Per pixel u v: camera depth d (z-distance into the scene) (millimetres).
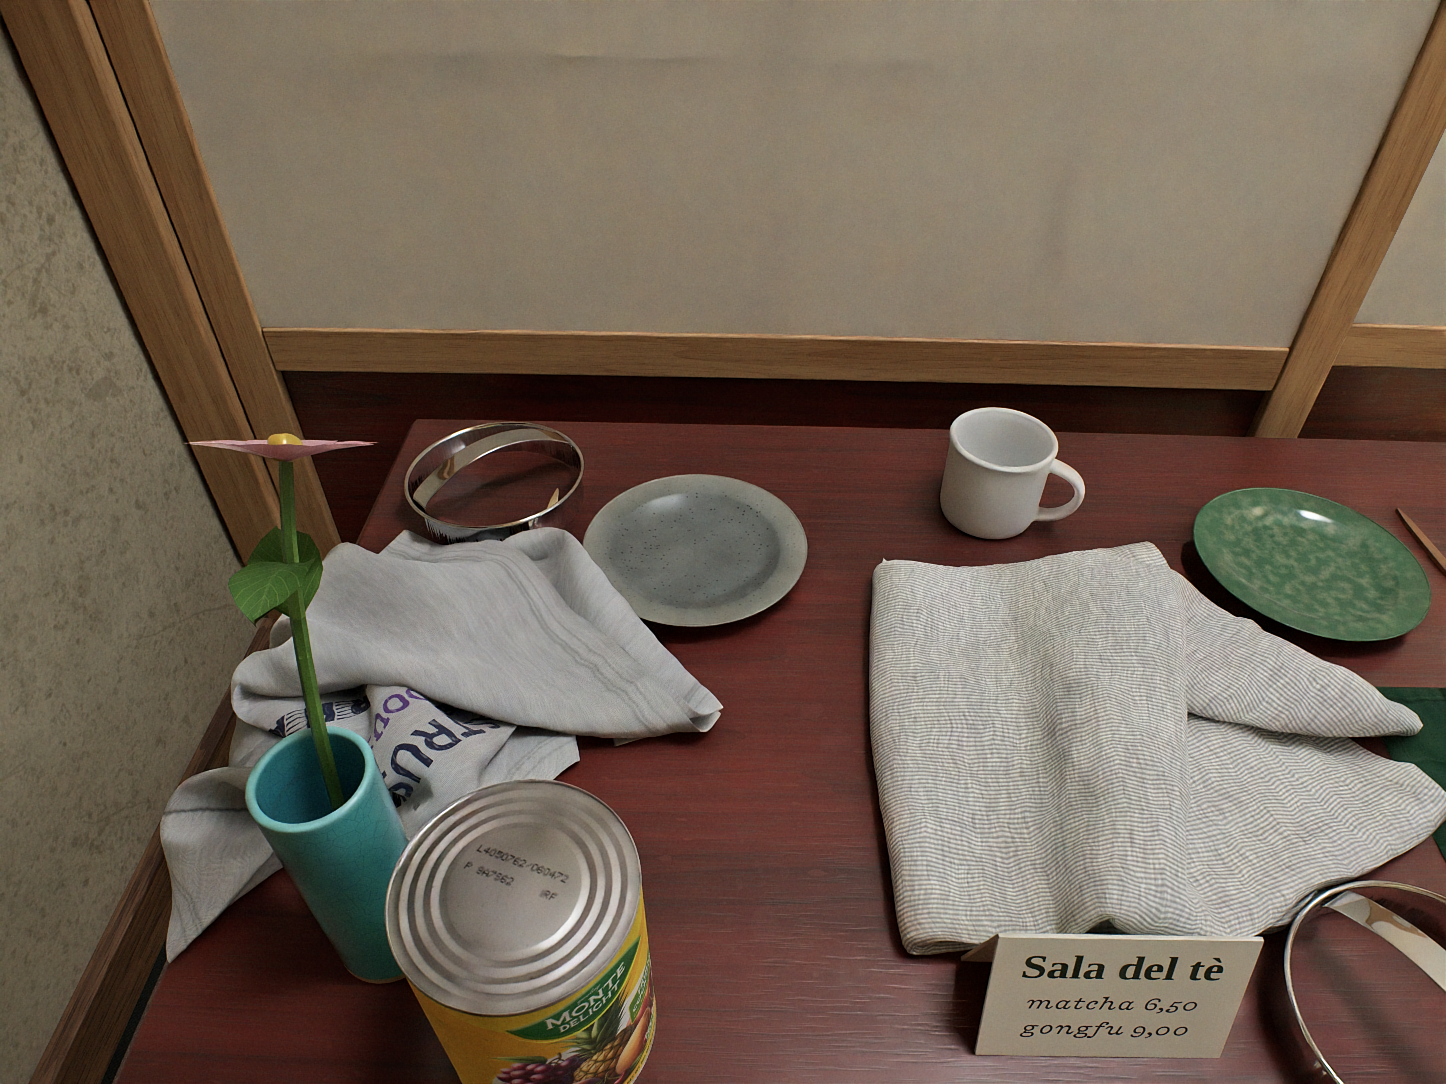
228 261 624
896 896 374
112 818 641
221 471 732
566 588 490
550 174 584
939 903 364
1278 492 562
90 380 611
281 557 306
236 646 803
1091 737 389
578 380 690
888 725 430
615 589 482
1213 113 547
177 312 638
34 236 556
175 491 709
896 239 606
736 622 501
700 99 552
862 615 505
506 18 525
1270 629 499
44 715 575
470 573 476
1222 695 424
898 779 407
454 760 391
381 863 317
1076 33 521
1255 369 658
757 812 417
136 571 664
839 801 422
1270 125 550
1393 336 678
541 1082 293
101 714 629
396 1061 340
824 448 614
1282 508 555
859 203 591
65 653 593
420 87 551
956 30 522
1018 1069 339
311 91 554
